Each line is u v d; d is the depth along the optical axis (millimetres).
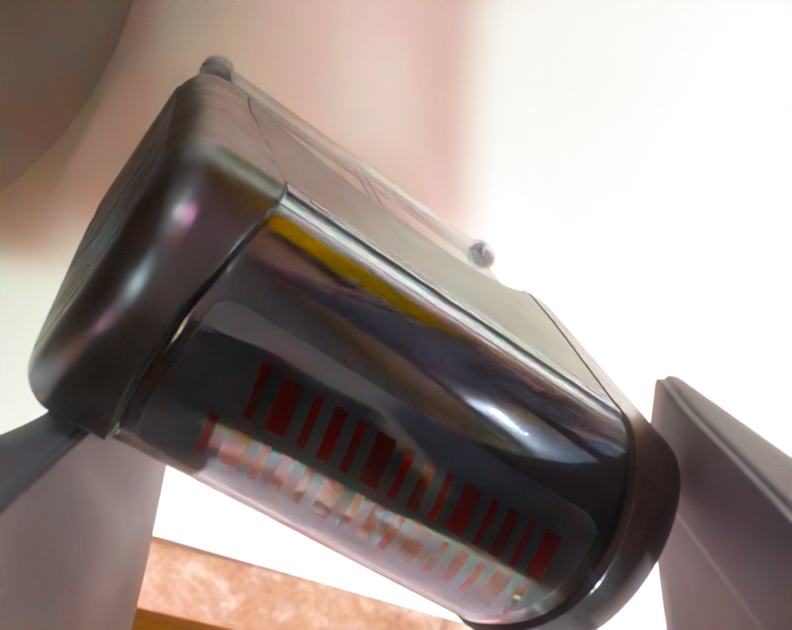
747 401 222
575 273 217
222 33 209
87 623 95
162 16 209
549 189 213
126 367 81
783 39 202
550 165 211
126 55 211
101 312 79
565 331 131
